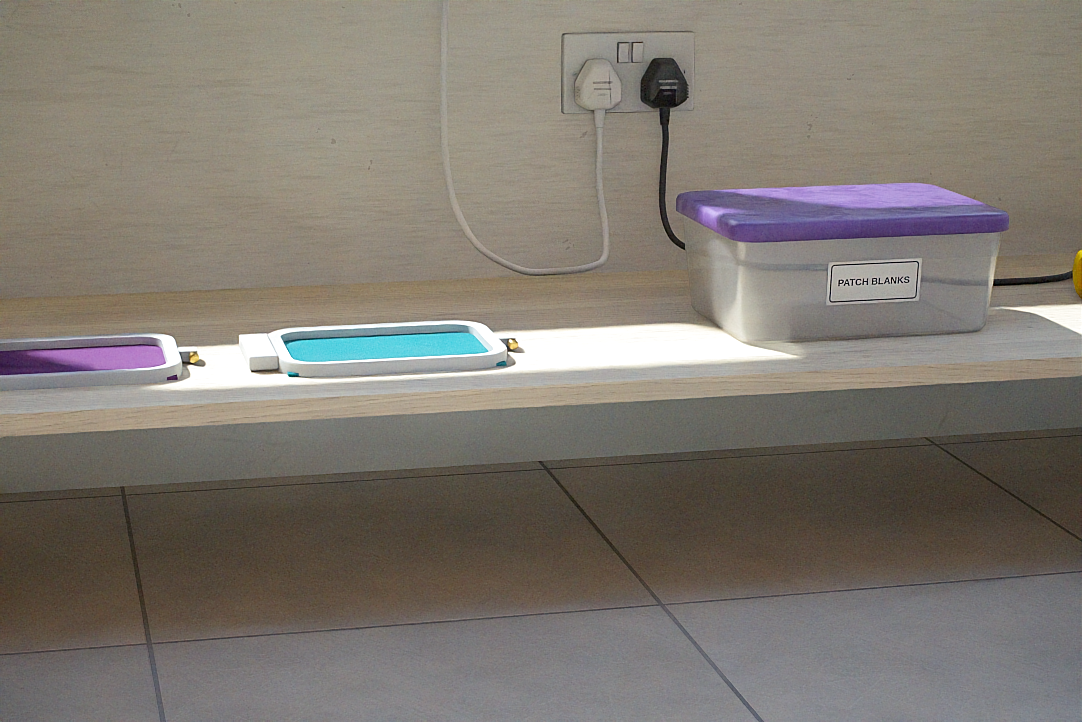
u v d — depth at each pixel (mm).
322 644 1887
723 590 2025
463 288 2259
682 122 2415
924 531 2198
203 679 1807
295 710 1744
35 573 2067
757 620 1947
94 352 1961
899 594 2014
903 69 2459
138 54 2268
